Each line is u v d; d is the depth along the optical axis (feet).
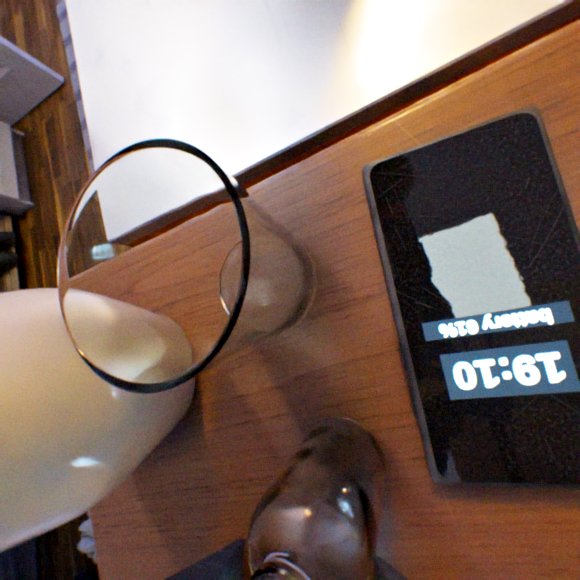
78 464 0.354
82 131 5.298
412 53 0.552
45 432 0.325
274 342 0.550
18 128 6.113
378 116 0.631
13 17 6.431
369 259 0.492
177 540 0.608
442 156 0.430
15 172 5.566
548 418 0.368
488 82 0.441
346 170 0.516
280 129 0.649
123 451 0.403
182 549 0.602
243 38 0.700
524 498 0.398
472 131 0.417
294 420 0.527
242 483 0.559
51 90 5.643
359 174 0.507
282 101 0.651
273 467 0.537
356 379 0.490
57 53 5.734
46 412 0.328
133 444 0.418
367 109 0.588
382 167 0.461
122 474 0.422
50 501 0.341
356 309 0.496
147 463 0.650
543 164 0.384
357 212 0.504
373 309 0.486
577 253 0.366
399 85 0.558
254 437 0.555
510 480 0.379
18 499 0.311
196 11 0.760
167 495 0.624
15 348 0.333
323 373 0.511
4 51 4.832
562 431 0.362
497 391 0.388
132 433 0.412
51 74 5.362
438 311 0.421
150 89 0.808
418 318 0.430
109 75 0.876
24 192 5.753
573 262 0.367
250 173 0.697
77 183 5.287
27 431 0.312
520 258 0.388
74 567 4.782
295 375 0.531
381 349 0.478
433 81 0.560
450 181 0.424
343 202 0.514
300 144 0.640
